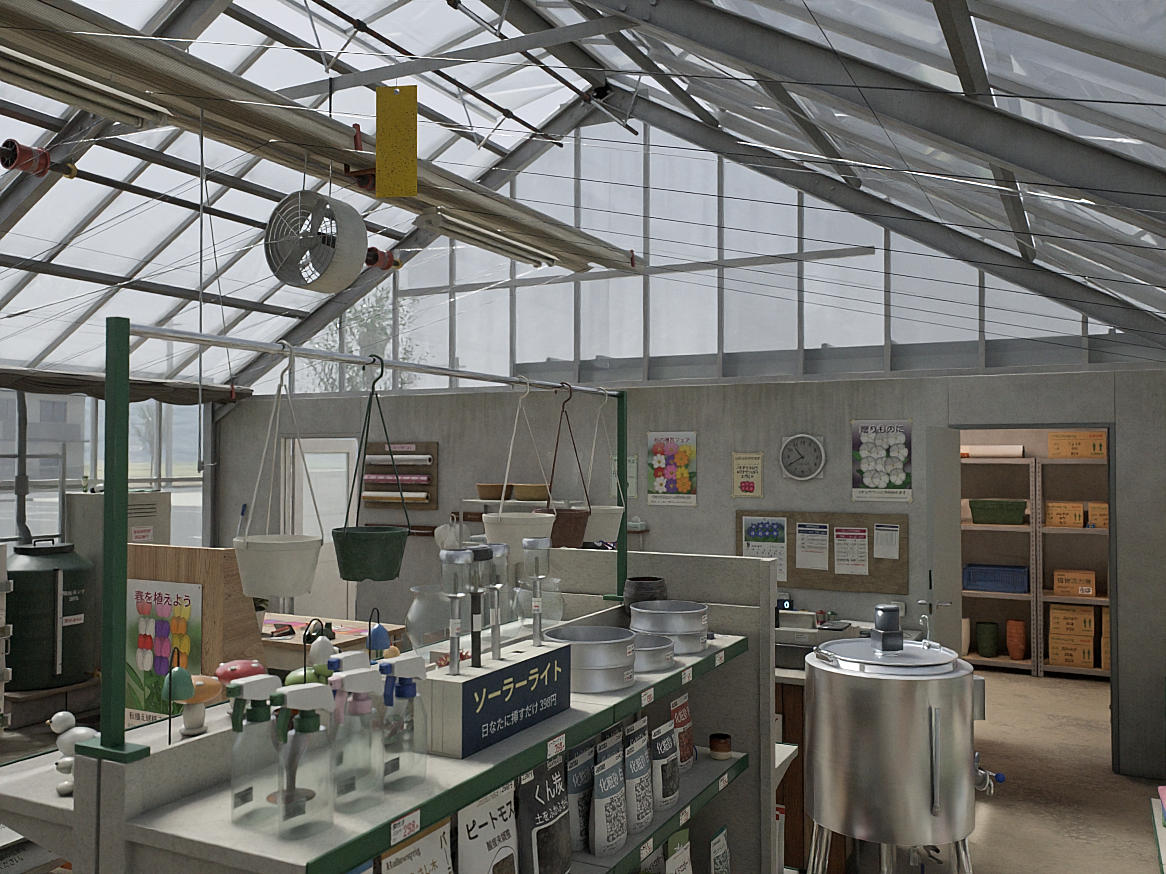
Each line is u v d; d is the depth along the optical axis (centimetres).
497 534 241.3
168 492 795.5
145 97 366.8
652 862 253.5
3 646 484.1
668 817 233.9
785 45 360.3
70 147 538.6
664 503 700.9
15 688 673.9
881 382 635.3
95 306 708.9
